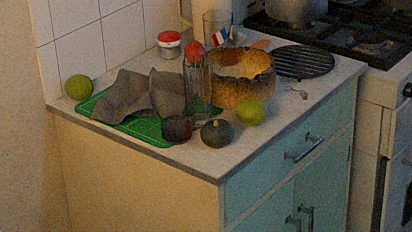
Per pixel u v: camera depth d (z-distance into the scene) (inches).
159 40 76.81
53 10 67.46
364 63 75.35
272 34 83.69
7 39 64.72
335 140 76.52
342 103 74.84
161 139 64.31
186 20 82.00
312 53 76.55
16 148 69.36
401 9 85.27
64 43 69.74
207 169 60.44
